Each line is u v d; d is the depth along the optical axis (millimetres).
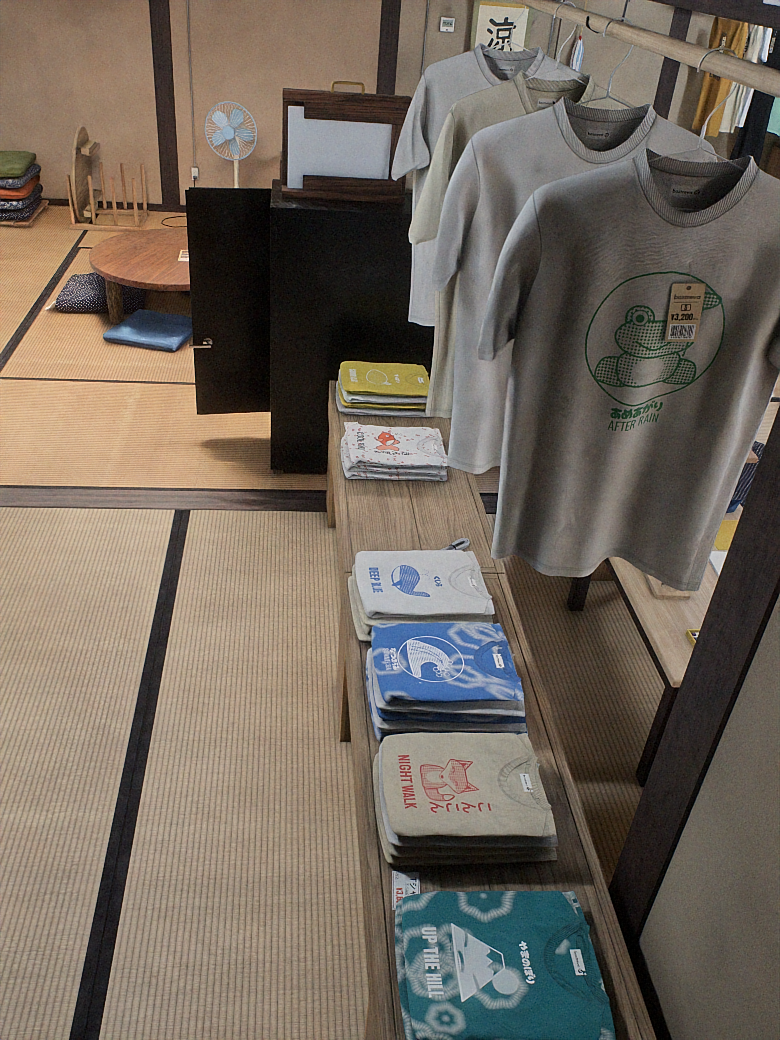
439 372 2066
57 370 4105
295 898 1977
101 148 6139
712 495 1401
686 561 1476
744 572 1126
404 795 1509
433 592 1986
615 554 1559
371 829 1546
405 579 2018
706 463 1378
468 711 1687
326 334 3154
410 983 1288
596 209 1189
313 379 3247
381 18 5838
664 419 1389
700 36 6066
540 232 1212
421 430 2669
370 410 2849
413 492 2485
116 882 1976
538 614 2874
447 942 1347
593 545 1486
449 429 2817
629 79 6181
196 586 2865
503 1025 1246
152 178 6278
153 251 4623
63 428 3658
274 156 6265
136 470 3428
